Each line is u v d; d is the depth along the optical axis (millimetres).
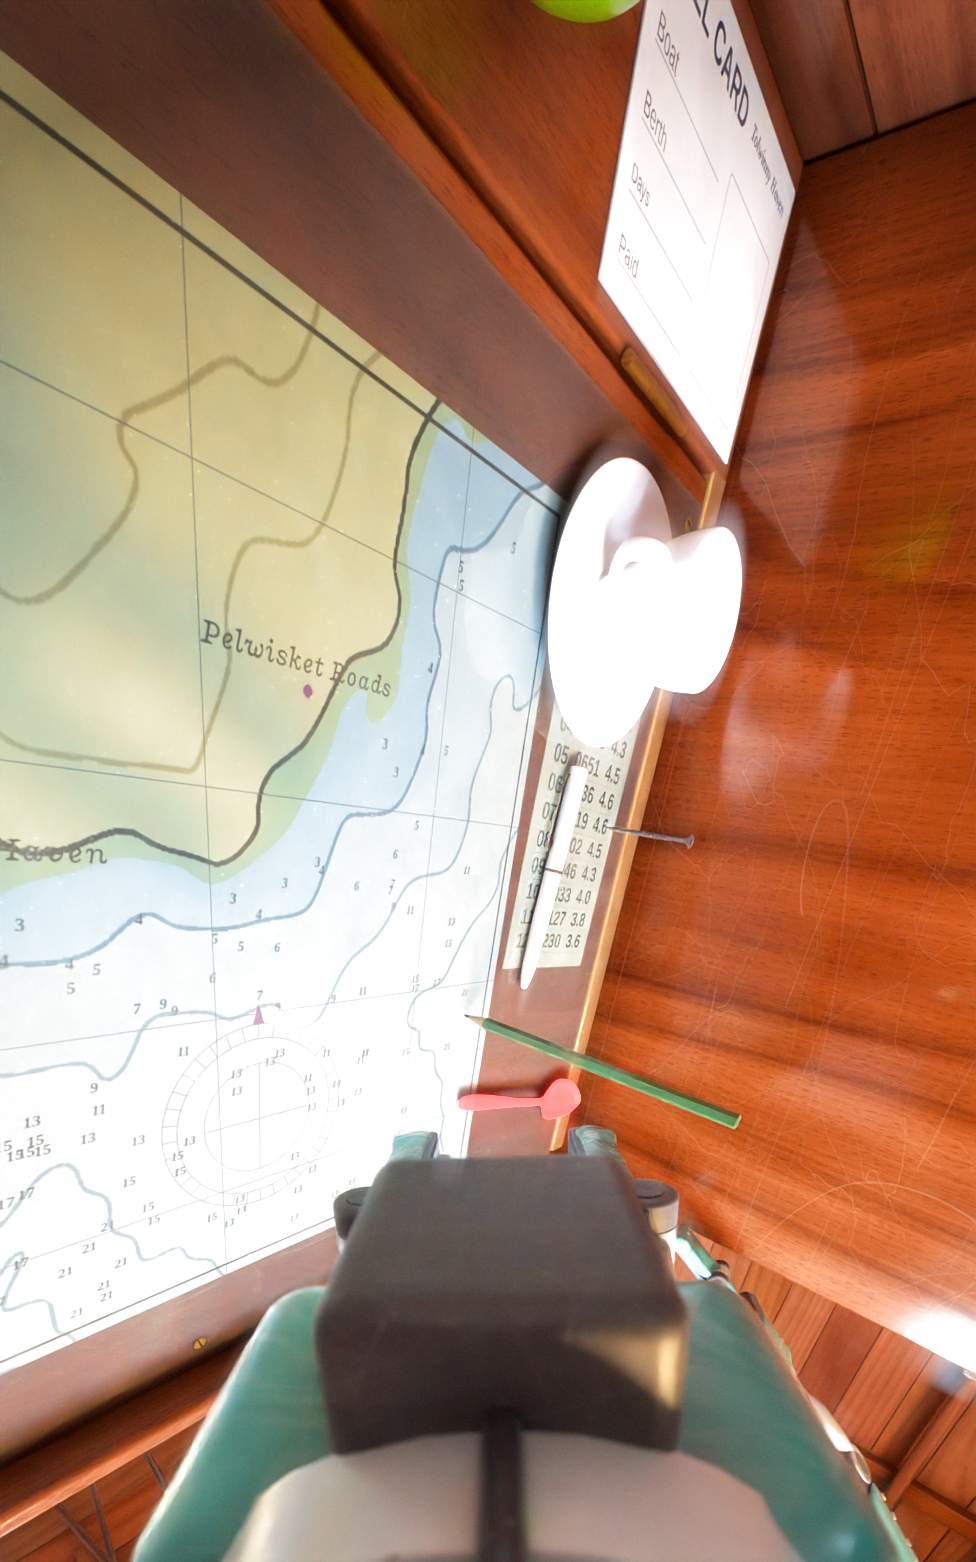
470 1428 56
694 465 385
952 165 313
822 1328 1302
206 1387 349
